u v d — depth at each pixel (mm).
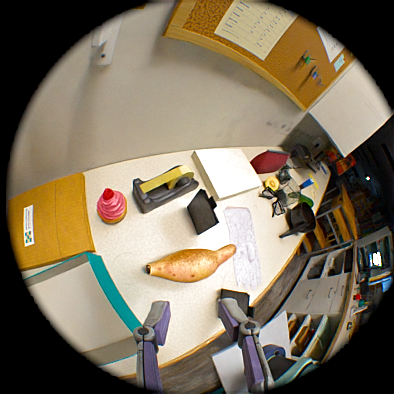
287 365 136
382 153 1786
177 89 208
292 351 505
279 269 351
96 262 152
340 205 1049
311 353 350
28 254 83
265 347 249
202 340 184
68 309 102
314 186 813
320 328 514
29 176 119
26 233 94
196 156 379
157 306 70
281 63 197
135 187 234
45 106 72
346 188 5227
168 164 355
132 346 106
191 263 208
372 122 238
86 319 113
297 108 443
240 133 465
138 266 218
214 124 360
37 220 122
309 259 1825
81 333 87
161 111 240
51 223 141
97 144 214
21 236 82
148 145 310
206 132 378
